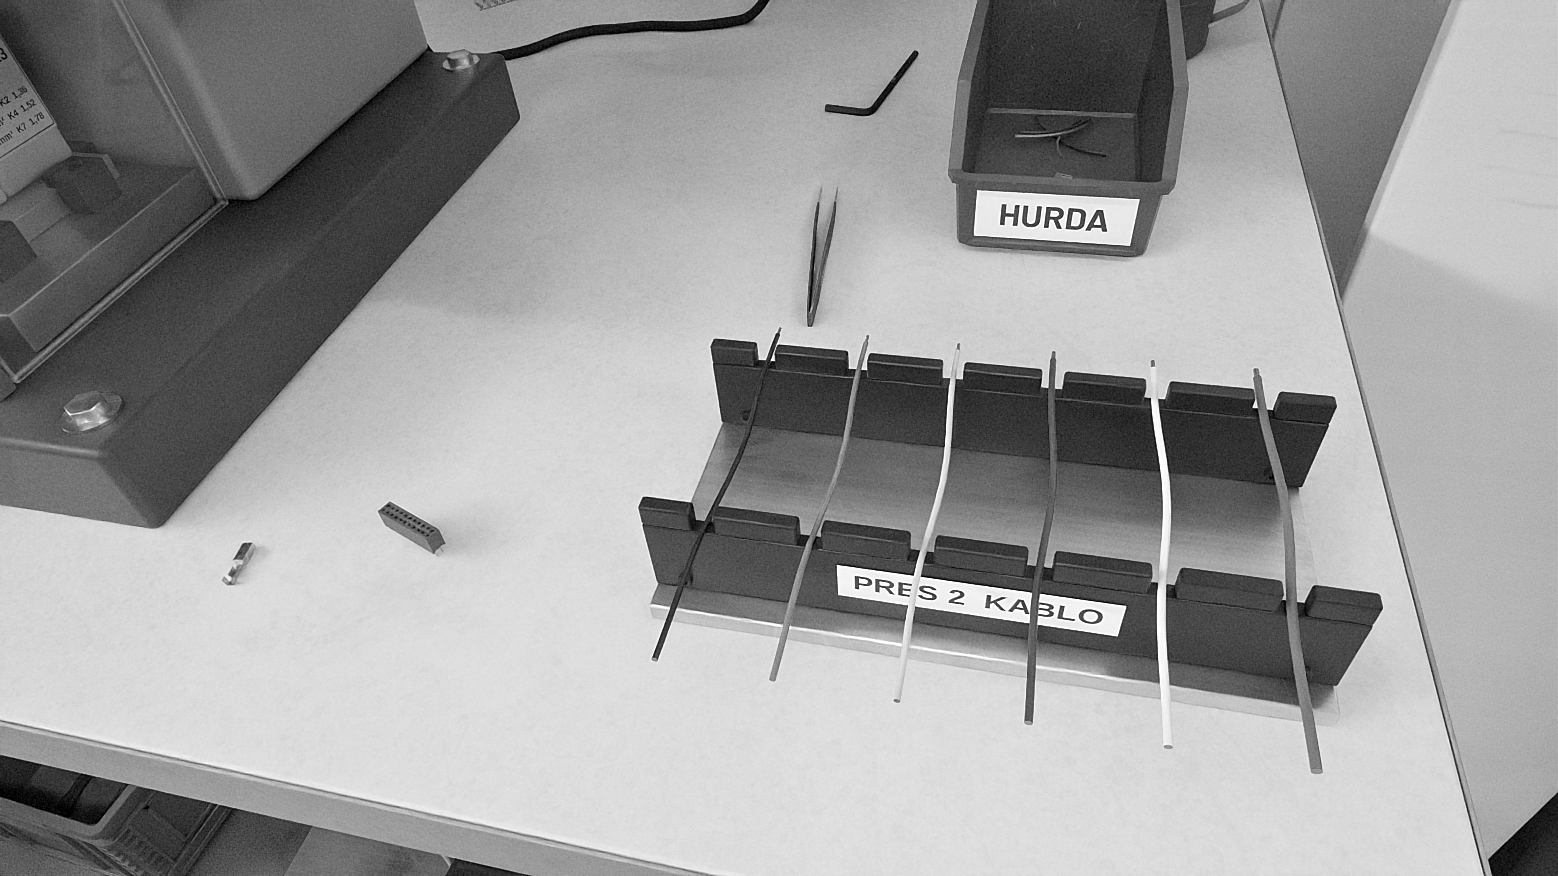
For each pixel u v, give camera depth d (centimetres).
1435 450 59.2
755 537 32.0
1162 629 28.3
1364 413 39.8
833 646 33.6
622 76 68.0
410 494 40.5
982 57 52.7
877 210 53.3
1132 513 35.9
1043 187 46.2
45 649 36.1
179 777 33.4
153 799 111.4
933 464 38.4
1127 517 35.8
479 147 59.6
